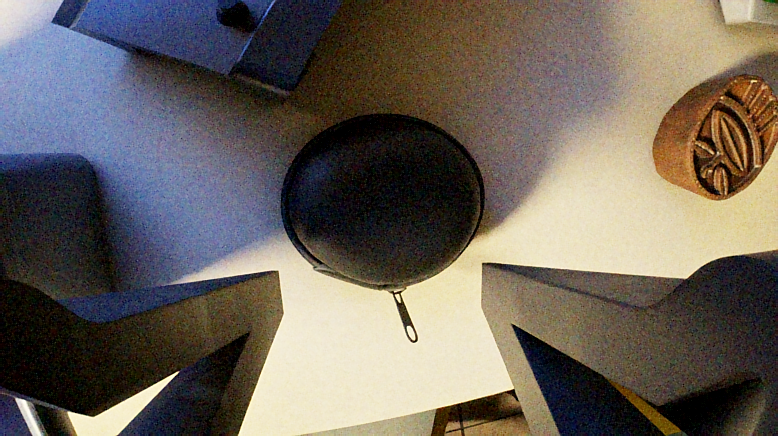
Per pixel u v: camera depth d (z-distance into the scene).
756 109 0.216
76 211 0.173
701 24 0.239
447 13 0.215
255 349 0.083
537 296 0.069
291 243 0.226
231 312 0.075
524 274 0.075
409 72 0.219
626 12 0.230
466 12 0.217
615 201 0.251
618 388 0.433
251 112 0.211
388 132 0.191
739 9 0.218
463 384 0.258
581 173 0.244
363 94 0.218
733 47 0.246
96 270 0.192
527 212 0.243
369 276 0.203
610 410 0.062
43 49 0.186
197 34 0.132
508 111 0.230
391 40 0.214
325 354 0.241
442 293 0.244
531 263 0.249
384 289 0.216
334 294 0.235
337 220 0.192
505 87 0.228
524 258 0.248
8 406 0.133
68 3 0.149
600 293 0.053
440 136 0.199
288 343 0.236
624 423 0.060
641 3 0.230
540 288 0.068
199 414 0.065
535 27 0.224
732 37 0.245
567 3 0.223
